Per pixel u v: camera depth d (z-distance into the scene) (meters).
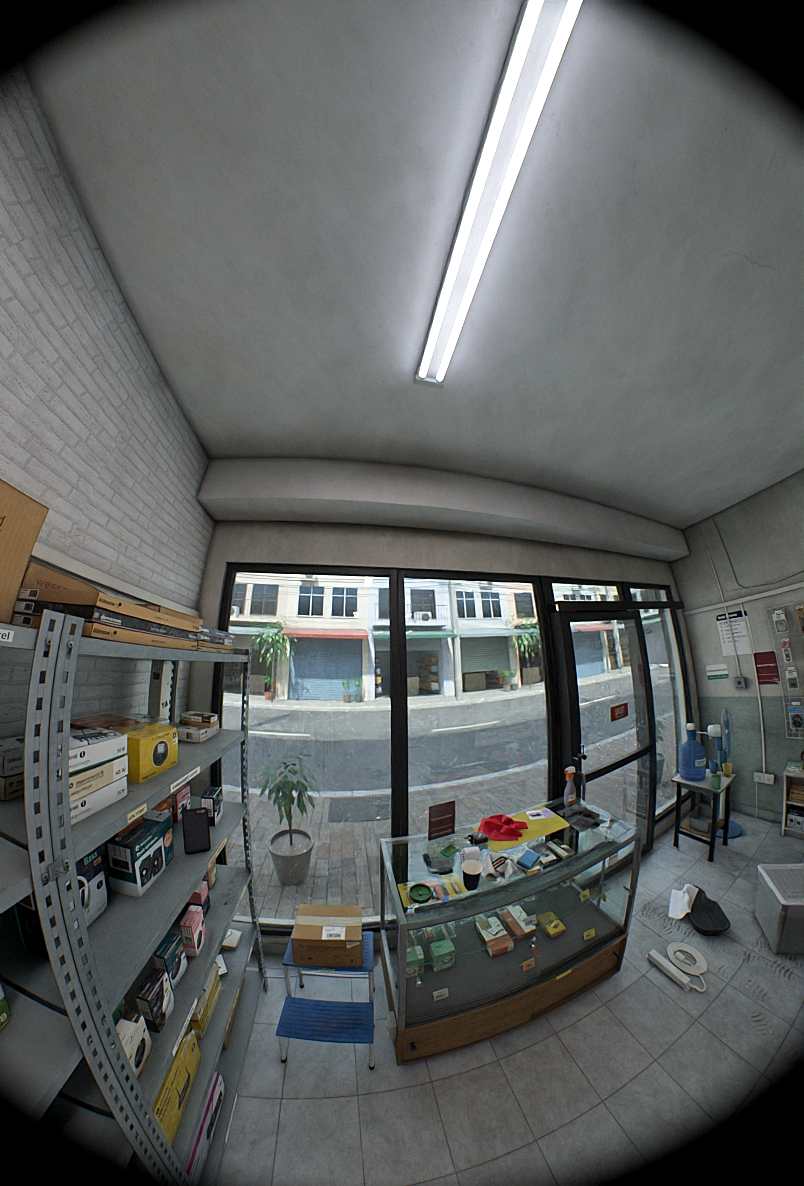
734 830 0.788
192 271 0.449
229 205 0.309
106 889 0.288
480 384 0.928
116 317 0.452
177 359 0.720
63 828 0.173
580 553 1.827
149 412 0.749
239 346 0.734
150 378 0.700
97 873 0.266
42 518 0.230
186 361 0.739
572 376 0.810
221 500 1.259
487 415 1.085
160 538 0.953
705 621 1.644
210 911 0.514
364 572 1.532
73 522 0.513
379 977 0.651
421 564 1.573
